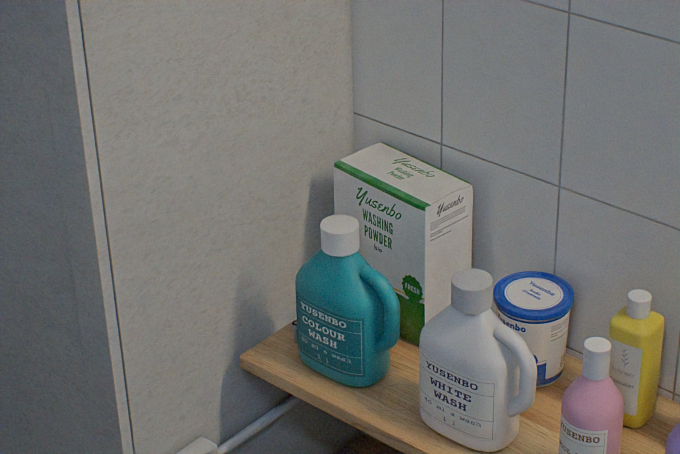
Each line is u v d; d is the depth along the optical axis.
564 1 1.839
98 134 1.795
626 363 1.886
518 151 1.991
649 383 1.902
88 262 1.886
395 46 2.066
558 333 1.974
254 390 2.211
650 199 1.874
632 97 1.829
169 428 2.084
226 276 2.073
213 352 2.105
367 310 1.956
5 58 1.838
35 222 1.950
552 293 1.986
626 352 1.878
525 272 2.031
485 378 1.832
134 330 1.960
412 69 2.062
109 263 1.885
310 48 2.053
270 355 2.096
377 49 2.093
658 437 1.915
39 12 1.733
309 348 2.041
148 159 1.876
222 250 2.048
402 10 2.030
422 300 2.058
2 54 1.839
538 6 1.870
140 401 2.017
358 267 1.960
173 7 1.823
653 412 1.949
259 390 2.221
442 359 1.862
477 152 2.043
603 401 1.741
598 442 1.757
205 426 2.147
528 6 1.880
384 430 1.943
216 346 2.106
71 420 2.106
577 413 1.748
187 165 1.936
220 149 1.976
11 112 1.880
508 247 2.077
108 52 1.764
